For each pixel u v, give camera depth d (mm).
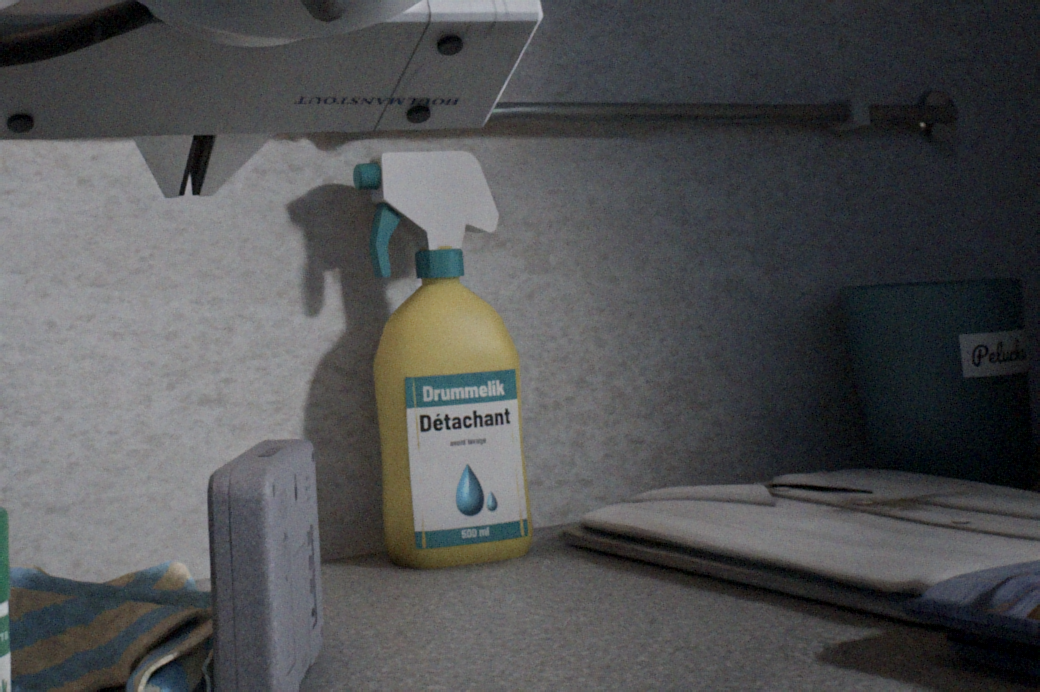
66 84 322
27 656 625
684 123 1107
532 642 679
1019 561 685
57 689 609
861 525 806
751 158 1131
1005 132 1266
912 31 1237
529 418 999
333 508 922
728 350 1087
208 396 899
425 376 885
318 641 671
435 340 893
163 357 890
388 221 917
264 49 322
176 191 403
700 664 625
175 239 908
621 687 597
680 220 1089
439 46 329
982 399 1003
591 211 1054
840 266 1152
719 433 1069
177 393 890
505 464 892
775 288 1118
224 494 583
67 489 850
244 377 911
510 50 337
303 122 351
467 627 715
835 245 1154
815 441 1108
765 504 877
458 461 881
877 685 580
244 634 572
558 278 1030
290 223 945
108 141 900
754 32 1156
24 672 618
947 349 1009
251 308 922
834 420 1120
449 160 933
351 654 676
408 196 919
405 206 917
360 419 942
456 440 884
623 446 1029
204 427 894
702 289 1086
